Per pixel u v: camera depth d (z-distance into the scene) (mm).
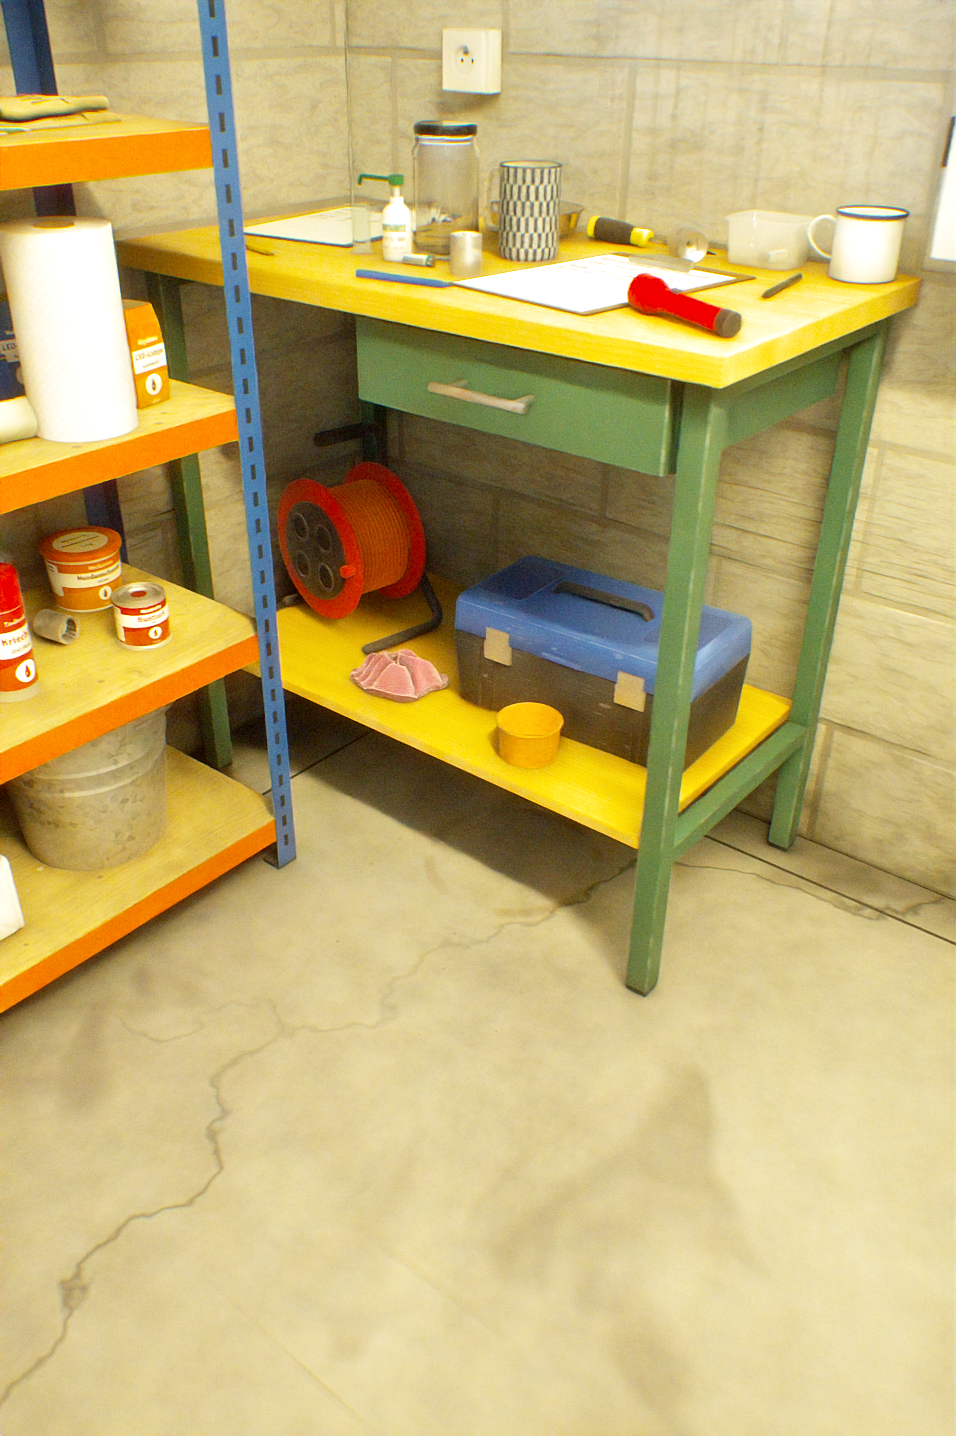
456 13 1806
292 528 2013
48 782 1656
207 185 1841
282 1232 1361
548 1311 1281
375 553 1967
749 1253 1344
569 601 1771
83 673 1603
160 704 1609
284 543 2073
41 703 1534
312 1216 1379
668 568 1367
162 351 1536
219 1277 1312
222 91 1369
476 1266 1326
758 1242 1356
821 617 1759
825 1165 1446
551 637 1712
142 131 1318
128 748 1674
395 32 1888
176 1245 1346
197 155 1374
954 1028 1640
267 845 1884
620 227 1700
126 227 1756
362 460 2236
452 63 1798
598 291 1421
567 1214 1384
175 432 1479
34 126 1324
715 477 1313
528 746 1690
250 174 1896
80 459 1387
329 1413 1187
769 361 1271
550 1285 1307
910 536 1684
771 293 1416
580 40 1700
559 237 1743
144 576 1871
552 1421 1183
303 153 1964
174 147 1347
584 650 1686
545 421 1382
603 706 1709
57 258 1312
